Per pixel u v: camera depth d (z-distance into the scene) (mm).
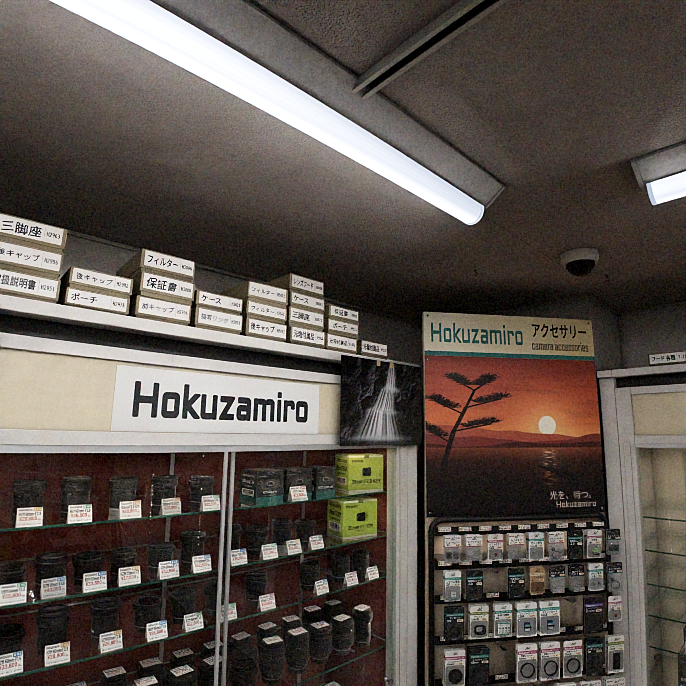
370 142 853
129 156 1004
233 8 615
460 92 796
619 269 1656
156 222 1344
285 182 1116
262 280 1878
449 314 1839
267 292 1348
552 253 1526
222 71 657
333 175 1081
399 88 791
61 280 1065
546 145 939
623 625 1654
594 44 674
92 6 538
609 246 1451
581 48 683
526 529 1675
